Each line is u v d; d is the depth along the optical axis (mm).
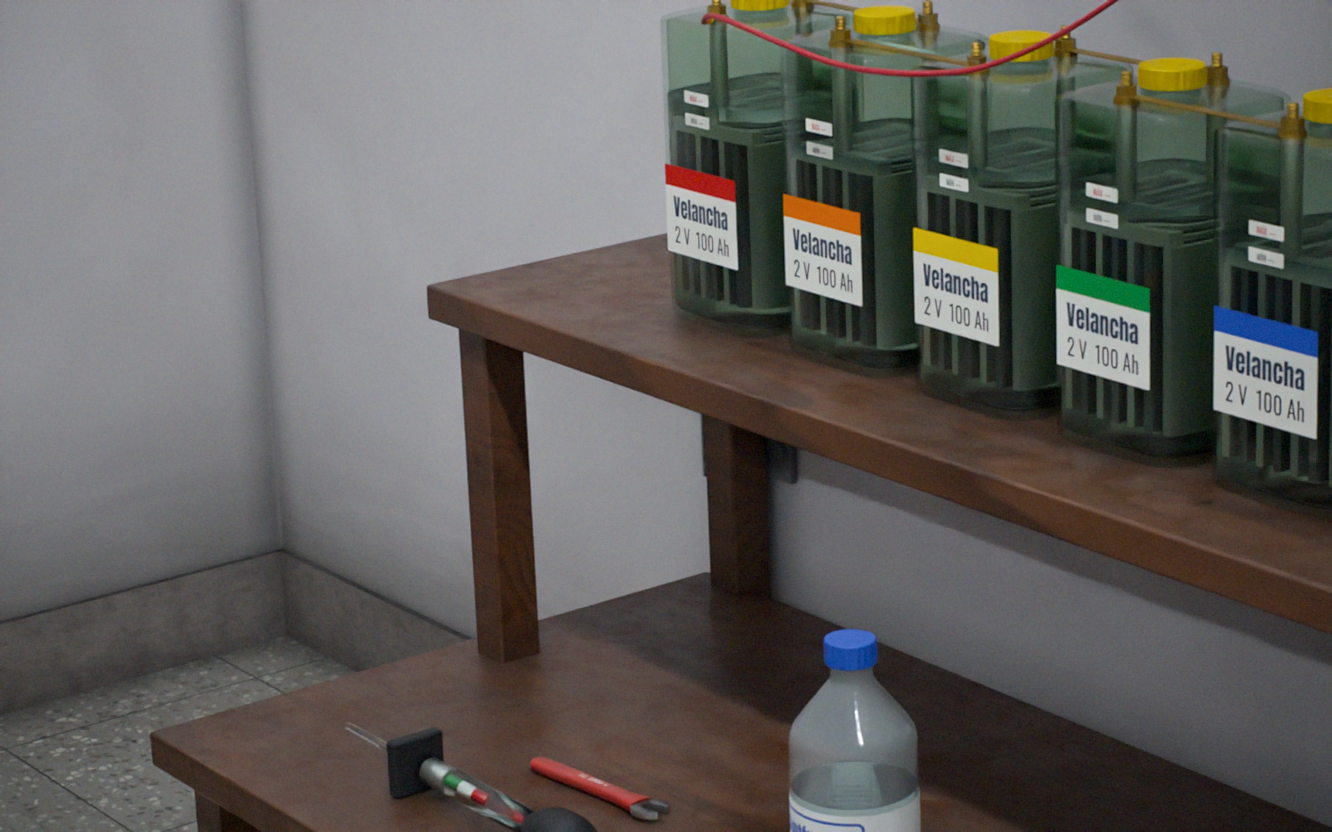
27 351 3579
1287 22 2414
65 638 3670
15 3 3486
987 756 2653
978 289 2398
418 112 3392
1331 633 2063
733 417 2522
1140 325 2270
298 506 3769
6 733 3591
